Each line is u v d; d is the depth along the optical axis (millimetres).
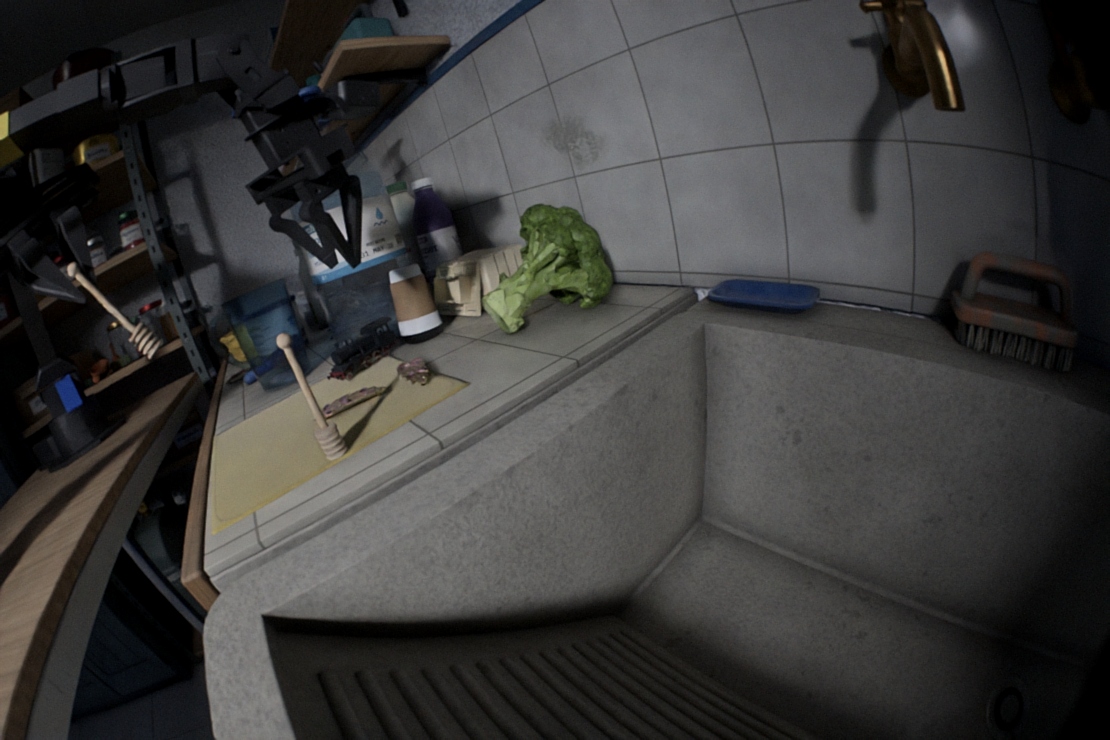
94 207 822
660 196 448
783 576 327
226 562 222
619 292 534
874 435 233
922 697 110
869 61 156
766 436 342
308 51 842
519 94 540
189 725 732
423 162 853
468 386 379
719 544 408
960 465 154
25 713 59
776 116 275
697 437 397
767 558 358
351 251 318
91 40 609
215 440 435
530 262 463
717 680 261
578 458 284
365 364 512
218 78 197
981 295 144
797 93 241
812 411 287
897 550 220
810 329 281
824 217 286
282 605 179
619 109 426
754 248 374
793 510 333
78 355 854
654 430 338
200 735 704
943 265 185
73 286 199
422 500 238
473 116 648
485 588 258
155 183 973
